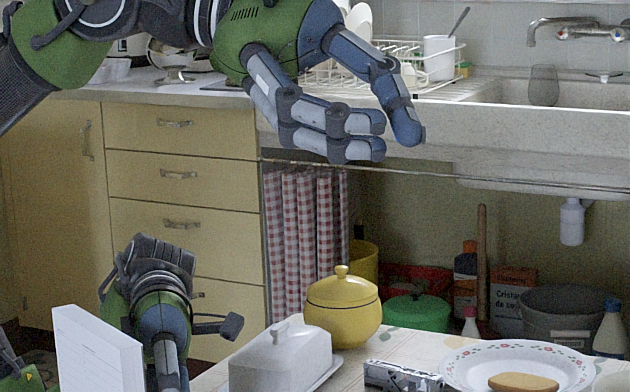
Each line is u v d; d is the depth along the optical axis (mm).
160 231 3228
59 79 845
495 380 1420
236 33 761
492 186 2751
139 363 1077
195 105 3041
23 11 841
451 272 3411
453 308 3434
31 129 3372
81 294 3433
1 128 892
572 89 3013
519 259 3355
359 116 707
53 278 3474
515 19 3186
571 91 3015
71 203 3365
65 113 3293
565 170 2634
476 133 2677
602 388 1285
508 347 1532
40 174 3397
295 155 3187
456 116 2691
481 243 3118
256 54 747
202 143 3085
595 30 3014
